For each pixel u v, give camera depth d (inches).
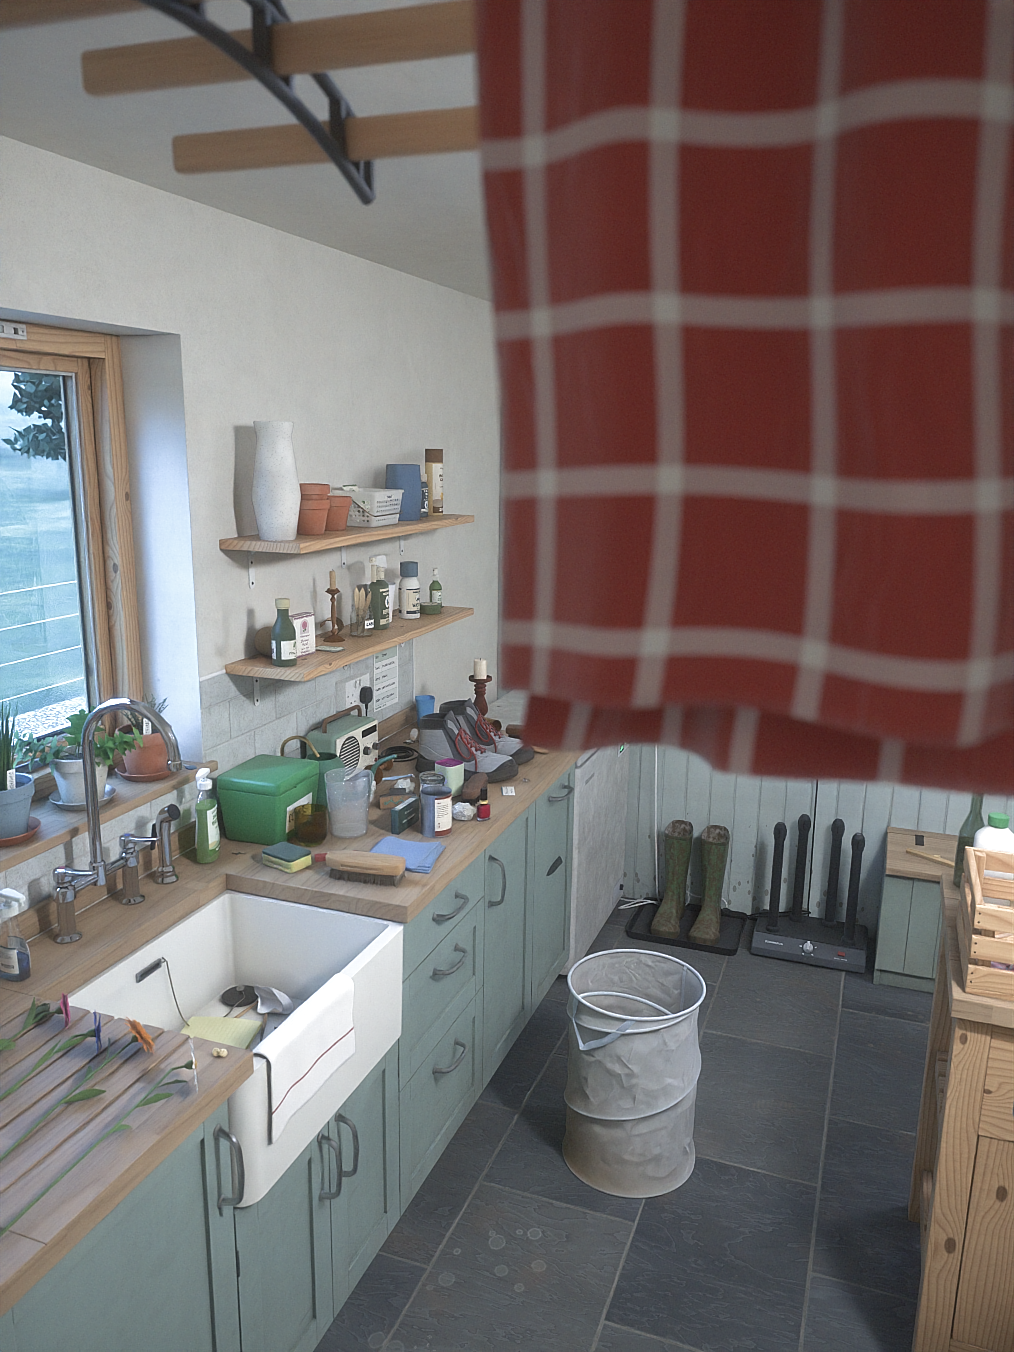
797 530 12.27
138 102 62.15
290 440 95.06
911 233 10.68
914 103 10.42
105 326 82.85
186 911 85.45
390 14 23.17
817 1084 120.86
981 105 10.40
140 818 89.42
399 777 115.75
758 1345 85.82
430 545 140.07
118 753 95.30
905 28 10.29
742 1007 136.99
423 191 83.64
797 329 11.93
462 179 79.53
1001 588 11.39
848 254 11.15
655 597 12.49
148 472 92.46
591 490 12.58
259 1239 70.51
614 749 151.66
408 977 89.40
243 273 95.84
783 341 12.05
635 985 111.80
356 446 118.63
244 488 99.12
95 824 79.36
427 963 93.01
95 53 25.91
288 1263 74.65
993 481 11.15
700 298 12.09
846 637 12.09
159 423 90.99
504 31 12.43
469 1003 104.37
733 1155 108.61
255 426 94.16
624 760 158.43
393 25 23.19
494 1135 111.14
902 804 150.89
